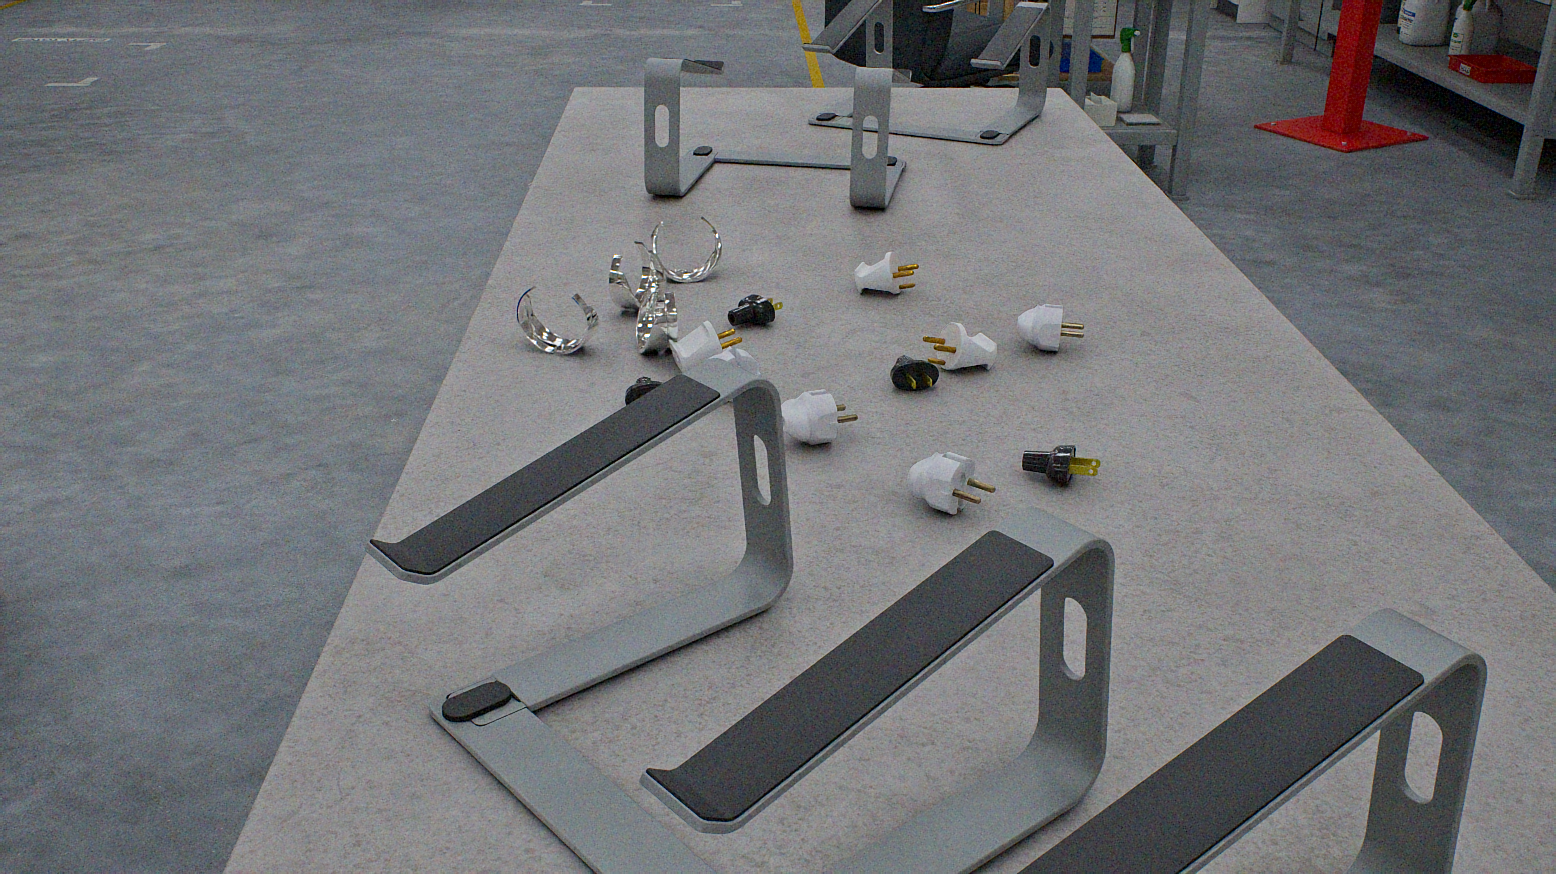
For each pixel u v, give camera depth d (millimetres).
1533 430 3185
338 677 776
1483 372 3482
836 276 1372
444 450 1027
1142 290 1343
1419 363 3530
